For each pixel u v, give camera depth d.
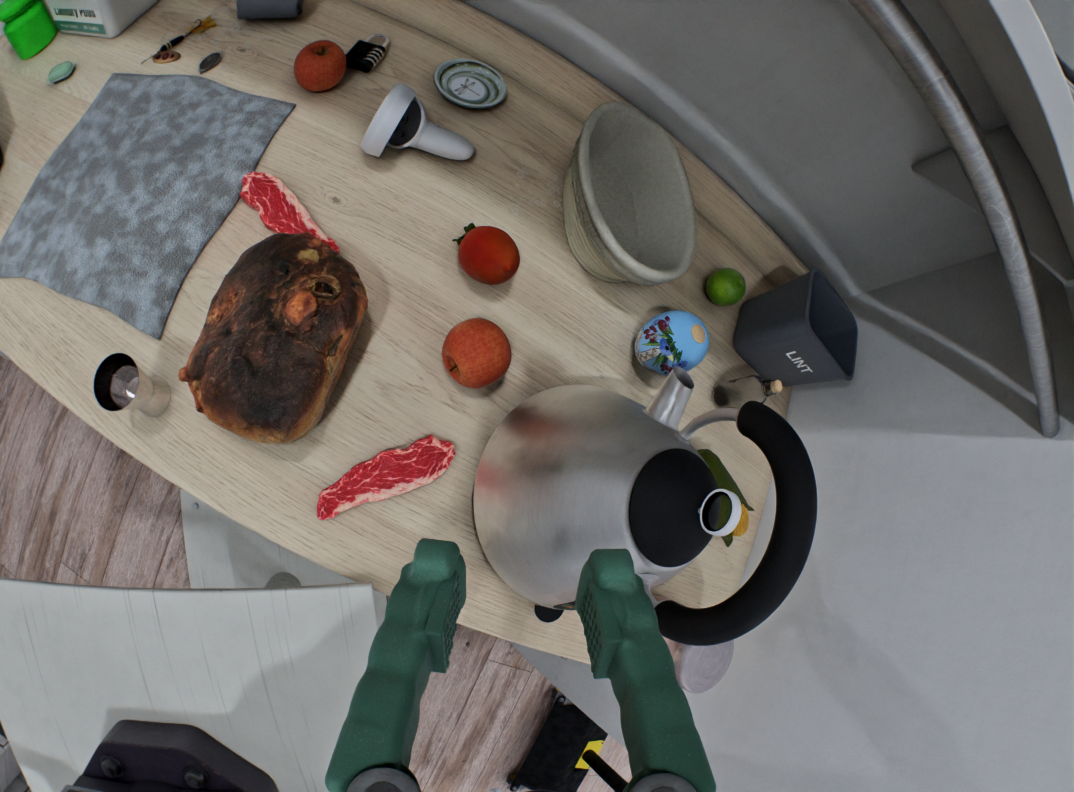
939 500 0.349
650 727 0.096
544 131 0.501
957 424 0.357
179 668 0.276
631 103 0.481
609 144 0.490
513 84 0.491
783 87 0.358
